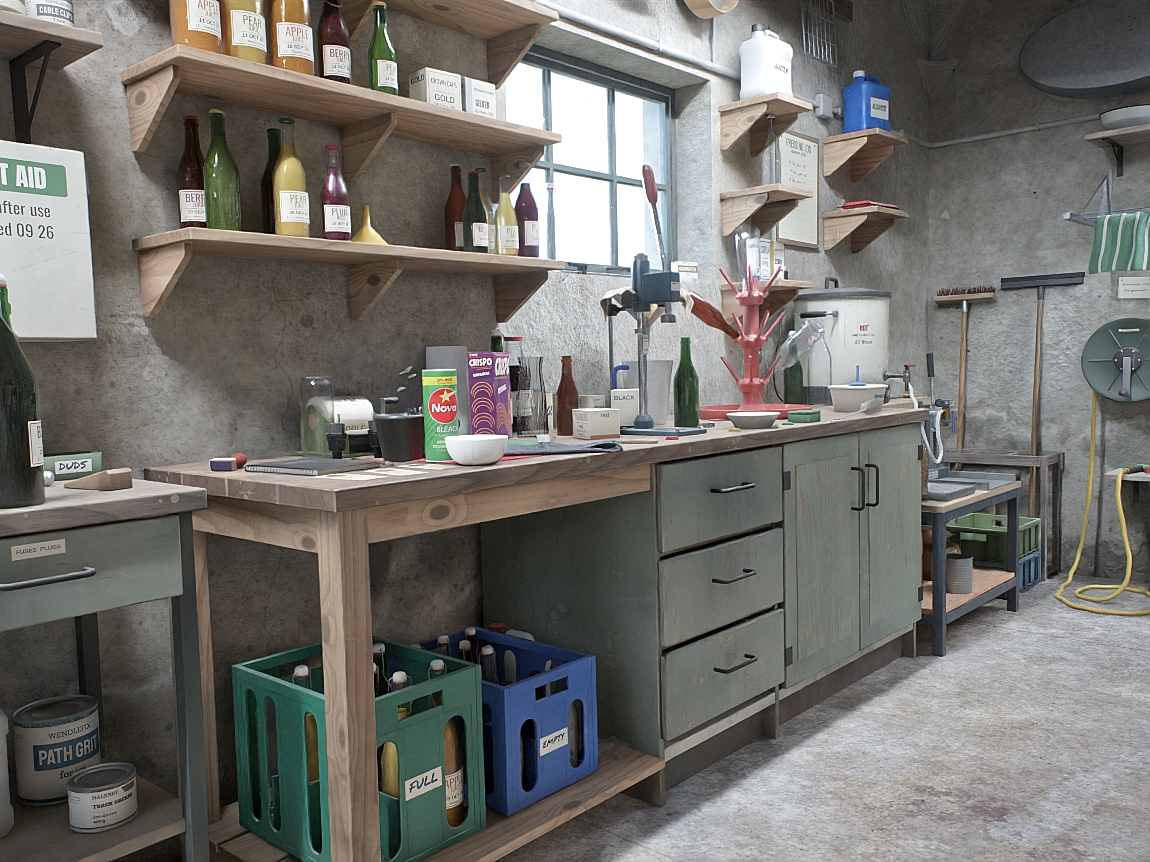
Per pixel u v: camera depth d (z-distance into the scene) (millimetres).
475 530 2647
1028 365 4581
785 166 3775
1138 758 2495
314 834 1864
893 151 4081
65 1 1713
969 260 4722
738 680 2468
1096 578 4429
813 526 2730
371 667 1619
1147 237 3883
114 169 1911
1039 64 4285
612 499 2299
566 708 2092
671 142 3497
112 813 1602
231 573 2119
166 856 2036
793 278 3876
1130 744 2583
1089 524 4461
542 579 2475
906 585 3214
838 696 2980
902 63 4545
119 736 1955
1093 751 2542
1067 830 2132
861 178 4175
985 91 4618
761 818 2210
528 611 2518
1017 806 2245
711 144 3420
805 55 3882
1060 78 4235
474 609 2654
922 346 4836
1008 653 3366
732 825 2180
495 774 1987
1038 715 2795
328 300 2278
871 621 3026
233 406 2110
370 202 2357
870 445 2987
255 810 1986
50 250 1701
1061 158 4424
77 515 1438
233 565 2122
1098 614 3834
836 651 2863
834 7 3985
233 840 1927
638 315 2481
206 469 1884
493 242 2550
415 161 2454
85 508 1446
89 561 1461
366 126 2223
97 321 1767
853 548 2924
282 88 1964
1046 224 4485
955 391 4813
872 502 3005
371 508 1644
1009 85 4547
